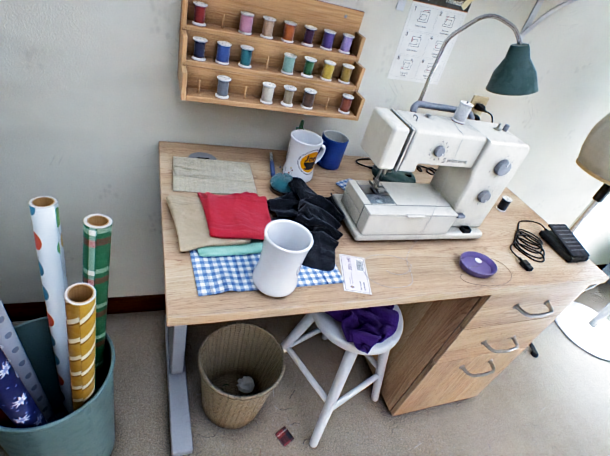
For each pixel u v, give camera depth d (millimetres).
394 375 1360
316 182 1085
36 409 740
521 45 947
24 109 915
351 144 1276
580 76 1382
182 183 913
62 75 893
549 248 1133
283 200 923
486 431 1456
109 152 1048
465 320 1056
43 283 807
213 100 880
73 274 1282
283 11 938
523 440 1465
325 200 940
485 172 914
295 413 1327
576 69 1354
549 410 1605
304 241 704
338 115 1005
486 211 1018
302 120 1070
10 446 784
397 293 814
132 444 1128
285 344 1294
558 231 1136
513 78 960
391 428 1372
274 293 703
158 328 1446
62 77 895
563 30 1229
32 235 1141
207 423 1228
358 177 1172
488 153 874
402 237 944
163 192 878
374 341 1001
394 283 836
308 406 1358
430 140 812
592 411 1658
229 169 1015
